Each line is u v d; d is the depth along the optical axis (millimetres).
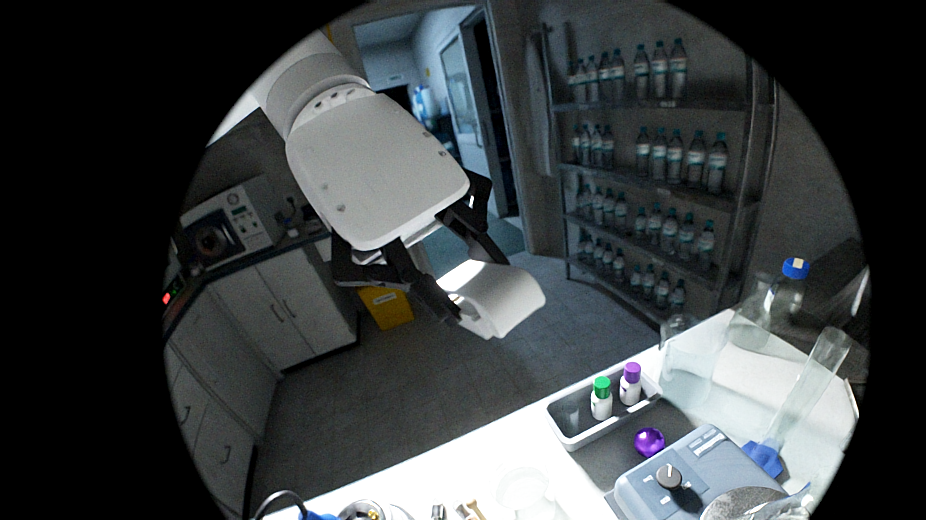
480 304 164
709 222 1211
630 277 2027
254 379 1746
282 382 2047
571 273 2585
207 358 1381
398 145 200
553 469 429
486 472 441
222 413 1356
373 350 2176
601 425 428
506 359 1881
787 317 574
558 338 1957
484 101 3315
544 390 1643
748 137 859
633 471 340
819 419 398
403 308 2310
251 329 1810
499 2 1818
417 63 5081
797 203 936
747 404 450
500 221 3931
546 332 2024
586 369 1713
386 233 193
